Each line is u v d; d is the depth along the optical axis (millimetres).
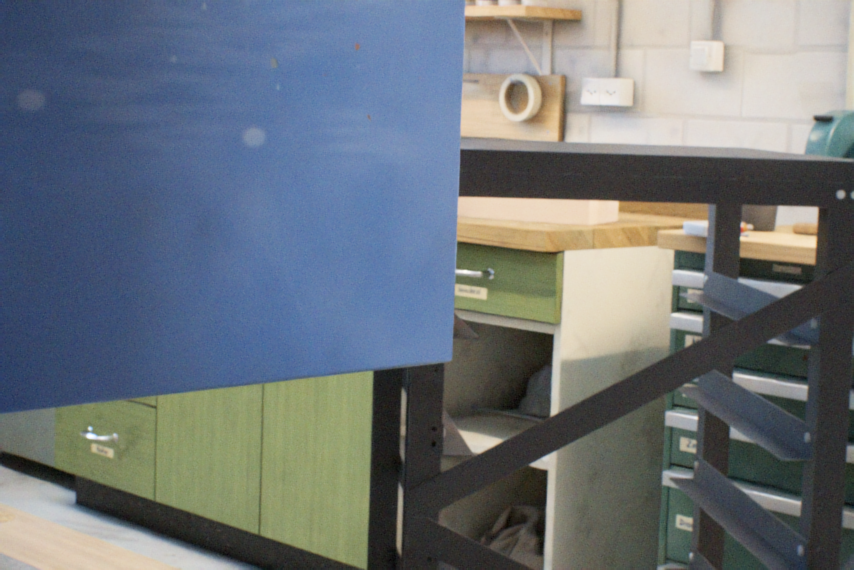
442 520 2193
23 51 288
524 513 3729
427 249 359
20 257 292
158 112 309
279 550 3922
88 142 299
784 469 2850
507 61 4015
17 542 1190
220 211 320
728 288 2342
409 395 1968
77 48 295
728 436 2457
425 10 352
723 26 3573
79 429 4368
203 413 3989
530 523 3721
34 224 293
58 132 295
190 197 315
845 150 3122
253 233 326
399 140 351
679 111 3665
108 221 303
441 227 361
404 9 348
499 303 3294
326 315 341
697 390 2447
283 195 331
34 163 292
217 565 3986
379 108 346
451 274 365
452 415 3667
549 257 3197
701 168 1933
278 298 332
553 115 3892
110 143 302
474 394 3708
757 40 3515
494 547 3612
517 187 1916
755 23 3517
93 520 4358
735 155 2022
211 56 315
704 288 2460
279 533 3809
